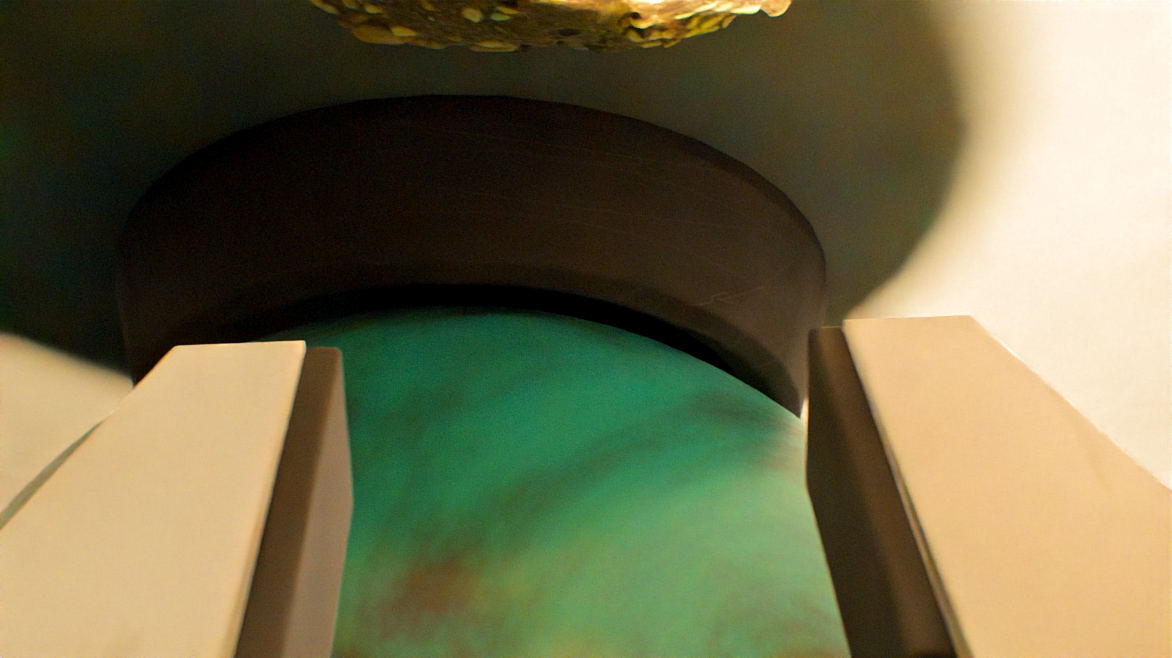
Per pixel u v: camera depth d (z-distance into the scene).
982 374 0.103
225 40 0.358
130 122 0.381
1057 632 0.079
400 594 0.295
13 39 0.358
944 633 0.082
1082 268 0.430
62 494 0.093
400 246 0.366
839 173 0.397
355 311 0.447
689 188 0.382
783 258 0.401
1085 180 0.399
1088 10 0.350
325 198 0.371
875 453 0.096
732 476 0.327
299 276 0.370
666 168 0.380
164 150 0.389
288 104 0.376
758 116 0.379
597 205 0.372
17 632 0.082
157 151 0.390
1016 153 0.391
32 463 0.520
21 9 0.350
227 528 0.089
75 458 0.097
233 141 0.383
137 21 0.353
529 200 0.369
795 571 0.318
